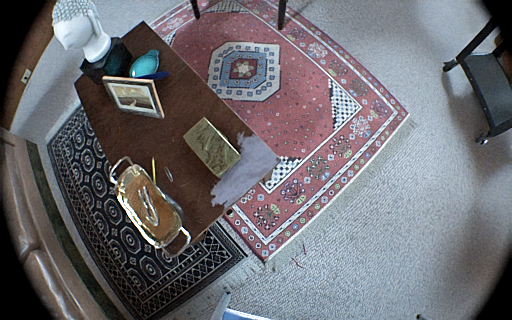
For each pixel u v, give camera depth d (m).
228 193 0.689
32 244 0.613
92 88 0.784
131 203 0.658
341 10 1.294
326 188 1.020
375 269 0.932
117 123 0.744
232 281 0.925
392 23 1.287
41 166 1.018
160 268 0.927
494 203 0.986
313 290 0.916
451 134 1.095
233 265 0.940
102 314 0.727
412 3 1.372
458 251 0.929
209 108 0.753
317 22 1.257
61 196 0.998
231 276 0.929
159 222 0.646
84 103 0.768
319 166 1.044
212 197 0.686
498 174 1.032
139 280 0.907
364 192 1.021
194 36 1.222
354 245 0.963
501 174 1.032
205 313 0.885
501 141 1.092
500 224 0.947
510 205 0.974
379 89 1.143
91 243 0.939
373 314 0.873
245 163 0.711
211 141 0.691
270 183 1.026
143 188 0.661
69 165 1.037
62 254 0.774
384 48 1.223
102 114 0.753
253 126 1.087
